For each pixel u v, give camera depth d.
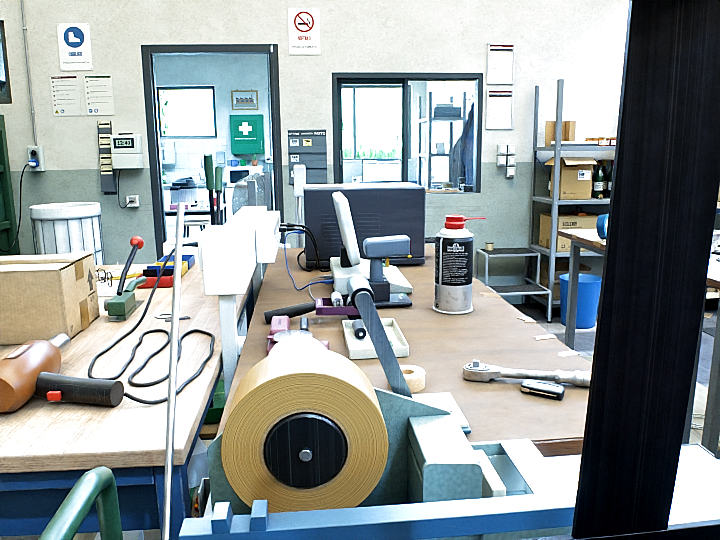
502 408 0.916
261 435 0.522
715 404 1.961
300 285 1.776
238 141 7.743
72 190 4.393
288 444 0.523
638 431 0.238
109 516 0.641
